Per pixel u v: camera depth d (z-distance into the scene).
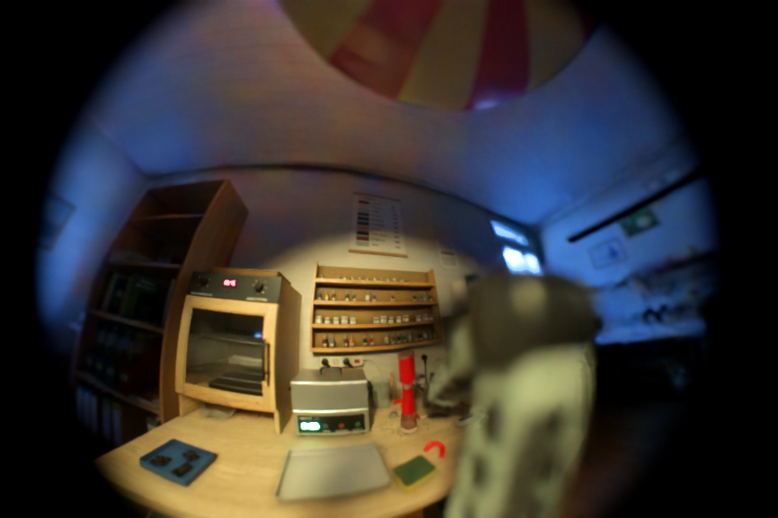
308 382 0.412
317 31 0.078
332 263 0.946
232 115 0.550
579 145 0.597
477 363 0.159
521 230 2.037
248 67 0.331
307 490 0.150
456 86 0.154
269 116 0.652
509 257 1.496
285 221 0.955
